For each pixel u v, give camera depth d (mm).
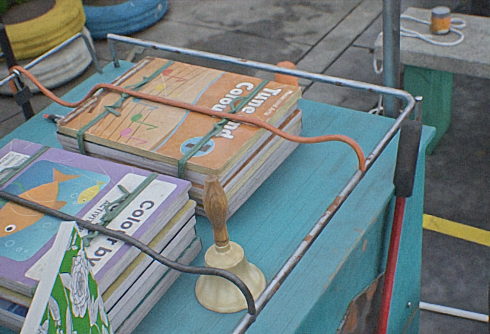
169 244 837
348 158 1025
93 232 791
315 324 861
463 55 2239
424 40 2344
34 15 3173
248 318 719
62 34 3133
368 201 945
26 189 872
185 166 908
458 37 2336
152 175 865
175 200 827
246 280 819
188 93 1036
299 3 3719
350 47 3276
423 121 2485
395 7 1005
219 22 3637
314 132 1087
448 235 2226
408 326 1246
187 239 878
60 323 584
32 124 1194
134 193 841
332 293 885
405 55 2327
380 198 947
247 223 935
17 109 3142
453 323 1950
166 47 1226
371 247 971
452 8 3486
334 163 1019
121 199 827
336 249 879
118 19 3518
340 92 2971
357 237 892
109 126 986
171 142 939
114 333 781
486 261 2121
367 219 917
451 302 2010
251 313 720
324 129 1091
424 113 2464
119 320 786
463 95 2855
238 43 3427
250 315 721
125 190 841
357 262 937
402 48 2321
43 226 812
